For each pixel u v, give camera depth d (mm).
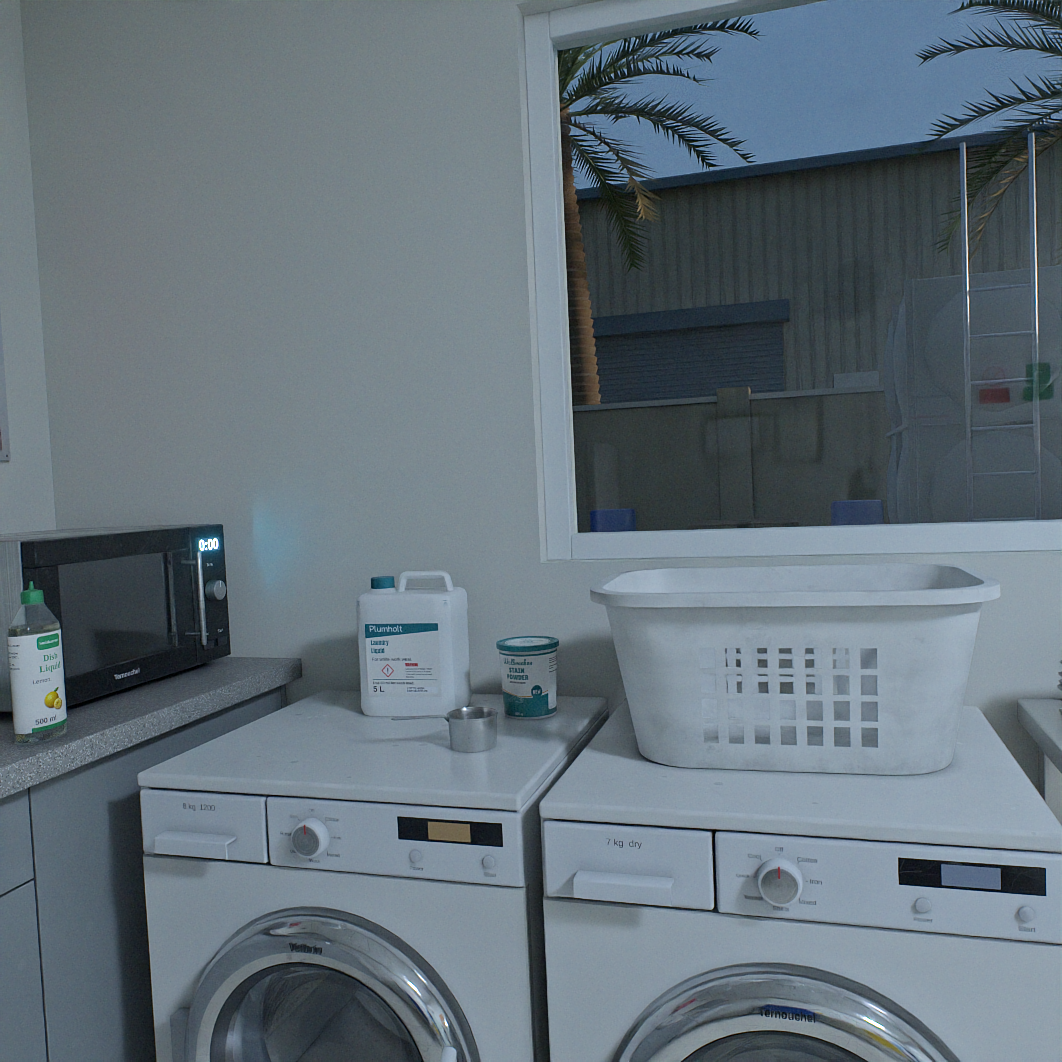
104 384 2051
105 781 1449
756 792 1171
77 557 1534
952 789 1151
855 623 1179
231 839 1316
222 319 1954
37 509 2064
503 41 1743
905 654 1172
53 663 1351
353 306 1864
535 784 1268
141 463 2035
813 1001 1048
